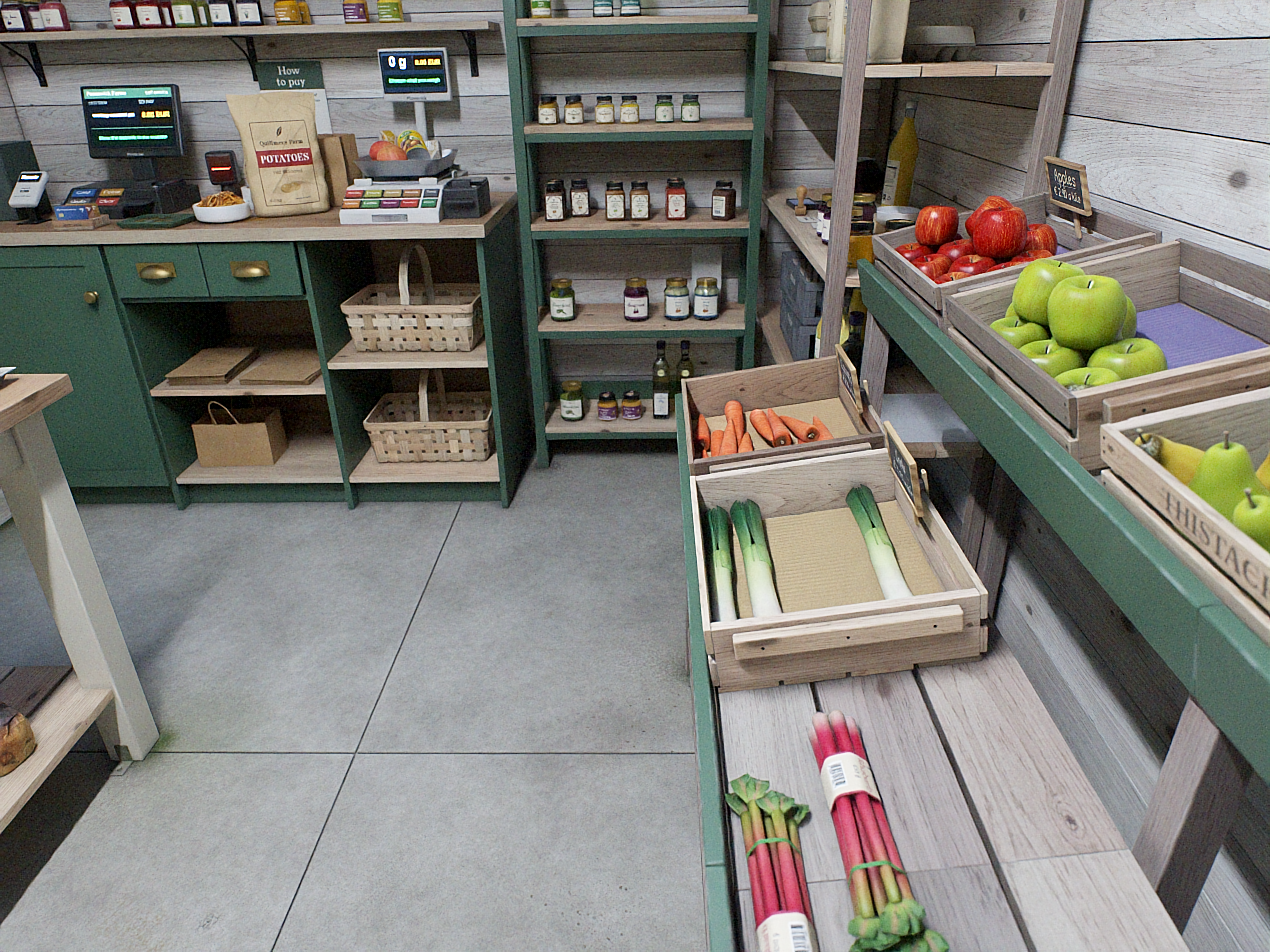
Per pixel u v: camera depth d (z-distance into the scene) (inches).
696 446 57.61
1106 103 55.31
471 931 54.60
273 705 74.11
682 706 73.23
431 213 89.83
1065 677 61.61
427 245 112.79
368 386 111.78
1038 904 25.92
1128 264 41.87
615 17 91.12
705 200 110.52
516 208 111.35
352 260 106.10
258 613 86.53
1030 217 56.46
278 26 95.07
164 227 90.14
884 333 62.08
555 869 58.71
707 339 119.08
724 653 35.82
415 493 107.29
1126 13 52.80
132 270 92.08
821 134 106.64
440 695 74.98
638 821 62.29
